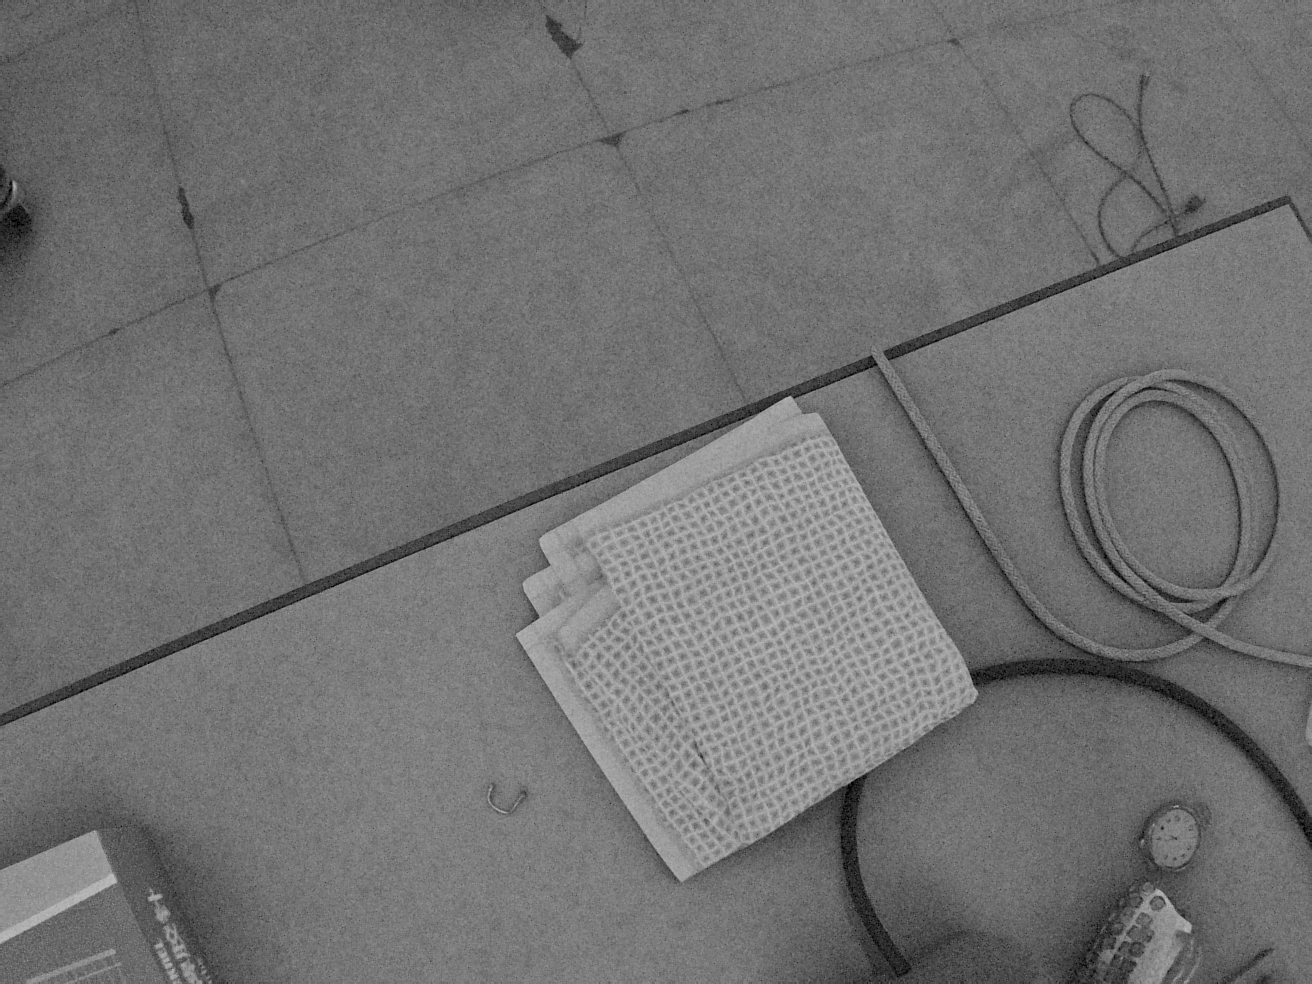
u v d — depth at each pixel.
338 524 1.236
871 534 0.478
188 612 1.196
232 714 0.456
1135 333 0.537
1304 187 1.484
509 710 0.467
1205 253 0.555
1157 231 1.428
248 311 1.293
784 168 1.397
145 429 1.246
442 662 0.469
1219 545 0.511
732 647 0.460
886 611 0.465
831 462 0.486
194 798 0.445
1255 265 0.557
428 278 1.320
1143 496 0.514
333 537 1.232
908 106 1.441
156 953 0.376
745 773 0.444
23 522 1.204
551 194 1.361
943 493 0.506
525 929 0.443
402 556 0.480
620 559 0.467
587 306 1.326
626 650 0.461
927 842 0.465
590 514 0.479
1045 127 1.455
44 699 0.449
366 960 0.434
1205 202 1.451
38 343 1.262
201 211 1.323
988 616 0.493
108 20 1.396
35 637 1.171
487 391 1.289
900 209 1.395
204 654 0.461
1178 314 0.543
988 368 0.524
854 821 0.455
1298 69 1.556
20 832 0.432
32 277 1.284
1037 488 0.510
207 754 0.450
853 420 0.512
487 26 1.424
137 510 1.220
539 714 0.467
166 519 1.221
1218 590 0.494
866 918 0.434
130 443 1.240
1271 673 0.496
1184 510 0.514
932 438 0.506
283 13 1.412
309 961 0.431
